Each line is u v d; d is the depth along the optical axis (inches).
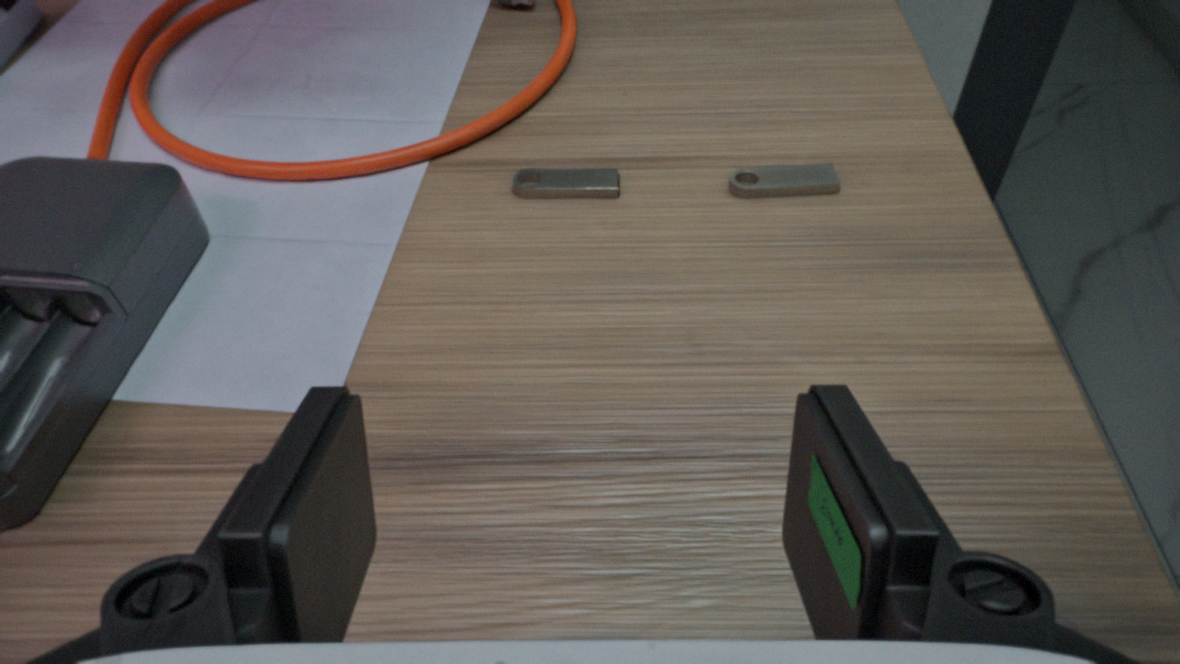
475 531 8.69
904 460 9.08
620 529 8.65
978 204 11.85
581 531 8.65
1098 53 79.43
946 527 4.38
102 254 10.02
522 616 8.07
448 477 9.14
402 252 11.60
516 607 8.13
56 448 9.17
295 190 12.58
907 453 9.14
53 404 9.09
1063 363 9.90
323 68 14.89
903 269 11.04
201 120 13.92
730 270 11.14
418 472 9.20
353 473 5.08
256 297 11.09
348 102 14.13
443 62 14.89
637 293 10.91
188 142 13.51
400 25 15.83
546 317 10.68
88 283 9.75
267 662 2.51
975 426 9.35
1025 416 9.41
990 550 8.35
